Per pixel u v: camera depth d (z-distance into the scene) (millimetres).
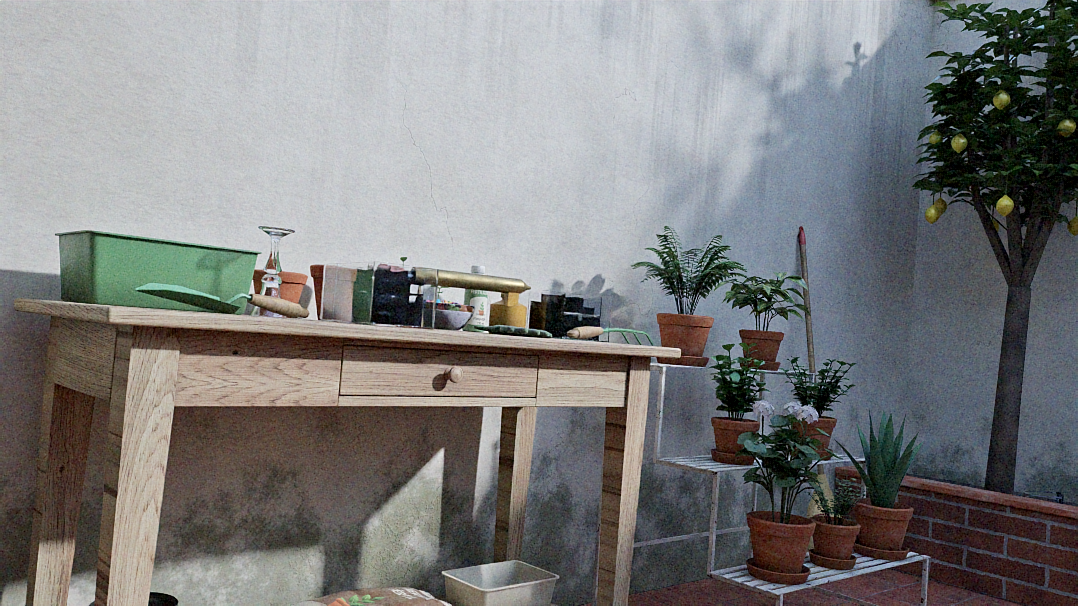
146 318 1242
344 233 2089
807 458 2140
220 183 1887
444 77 2272
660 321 2535
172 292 1324
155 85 1794
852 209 3691
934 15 4122
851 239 3692
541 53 2496
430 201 2252
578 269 2617
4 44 1619
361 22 2106
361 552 2144
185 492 1855
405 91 2193
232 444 1920
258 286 1814
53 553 1570
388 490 2190
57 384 1560
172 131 1818
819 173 3510
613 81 2697
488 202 2380
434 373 1646
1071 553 3000
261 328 1355
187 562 1863
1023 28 3562
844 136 3630
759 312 2809
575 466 2630
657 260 2859
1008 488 3310
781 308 2881
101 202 1732
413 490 2240
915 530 3385
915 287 4075
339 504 2099
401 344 1595
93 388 1384
